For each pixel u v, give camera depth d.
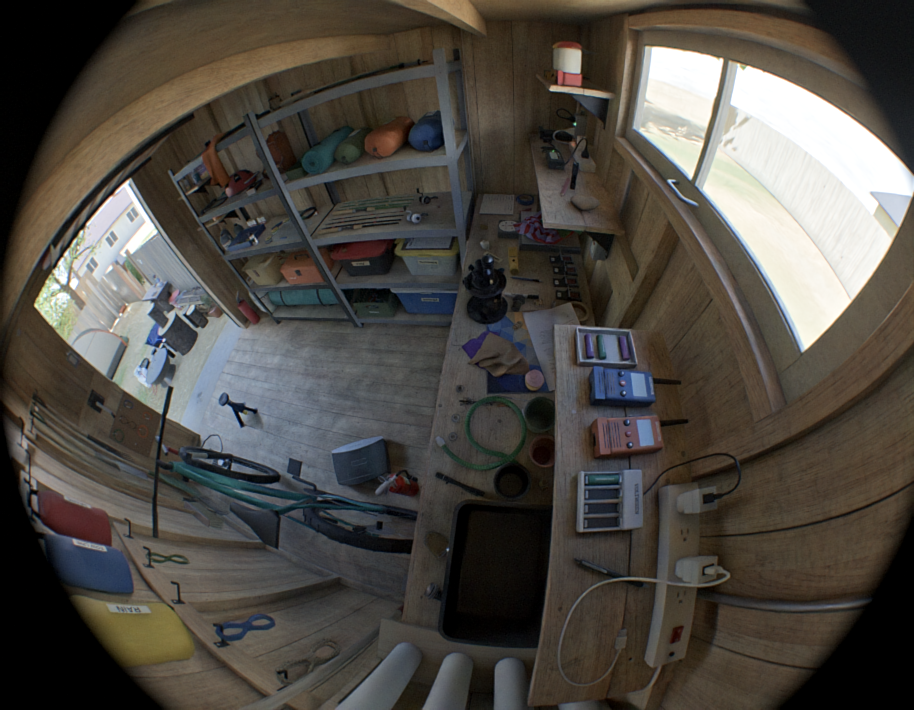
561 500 0.365
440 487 0.747
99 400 0.707
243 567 0.833
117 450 0.823
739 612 0.145
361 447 1.617
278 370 2.091
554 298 1.097
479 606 0.546
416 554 0.640
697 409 0.422
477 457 0.789
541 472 0.747
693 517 0.286
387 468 1.547
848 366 0.093
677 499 0.304
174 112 0.196
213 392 2.010
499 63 0.974
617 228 0.708
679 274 0.506
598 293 1.119
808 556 0.086
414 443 1.703
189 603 0.299
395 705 0.303
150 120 0.153
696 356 0.442
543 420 0.830
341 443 1.723
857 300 0.087
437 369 1.986
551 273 1.176
